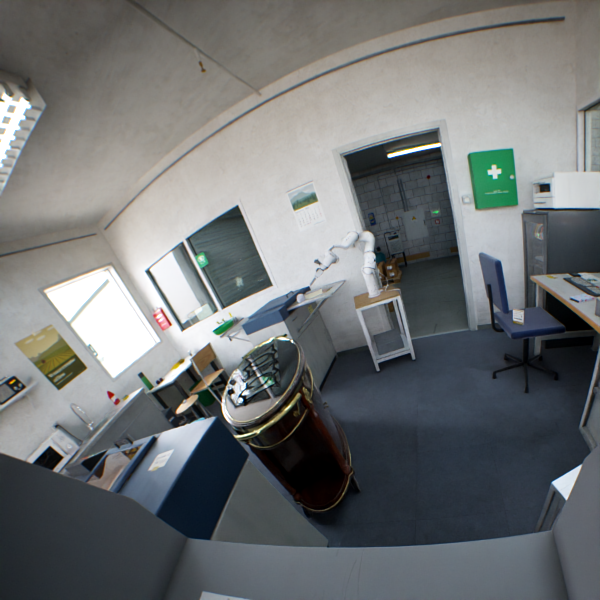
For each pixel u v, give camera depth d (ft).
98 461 2.827
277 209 6.398
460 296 12.654
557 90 3.646
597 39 2.321
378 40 3.157
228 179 5.472
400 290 15.881
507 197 5.752
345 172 5.736
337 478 5.249
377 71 3.707
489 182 5.506
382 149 12.272
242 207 6.183
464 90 3.988
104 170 3.541
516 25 2.720
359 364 9.555
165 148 4.219
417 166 16.251
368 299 7.468
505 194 5.697
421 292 14.530
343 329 9.687
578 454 4.856
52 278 4.432
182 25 1.575
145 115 2.829
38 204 2.955
